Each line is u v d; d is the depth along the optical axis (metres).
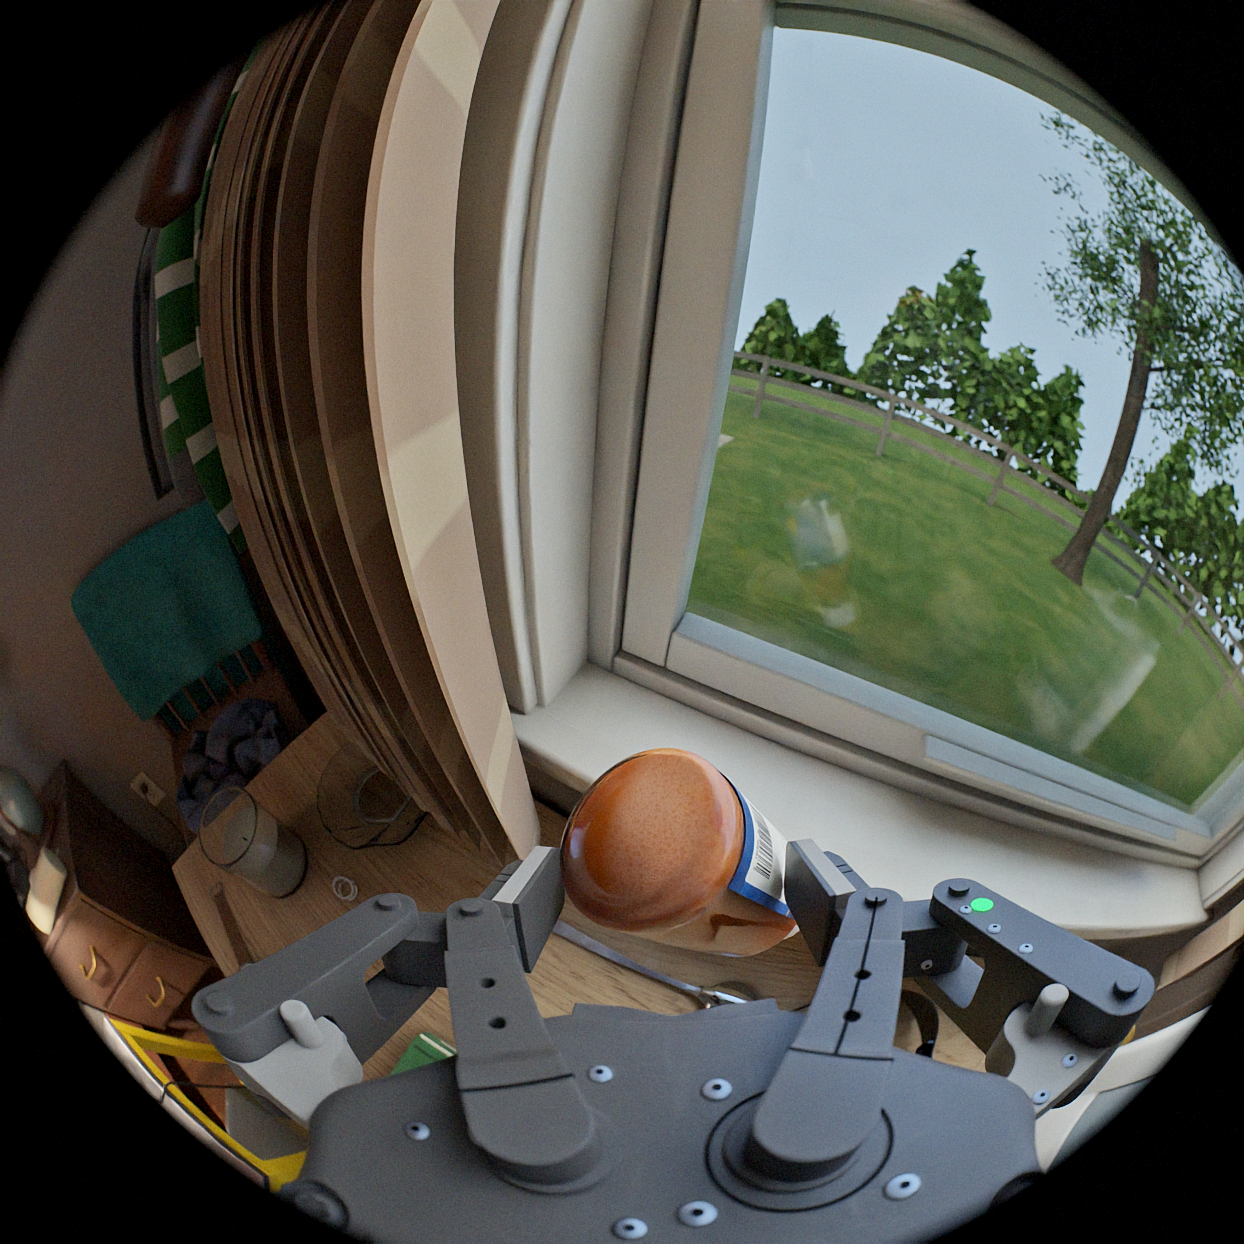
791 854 0.097
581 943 0.249
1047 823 0.178
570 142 0.080
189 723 0.505
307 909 0.207
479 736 0.134
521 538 0.188
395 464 0.068
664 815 0.098
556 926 0.258
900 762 0.232
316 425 0.083
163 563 0.390
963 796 0.209
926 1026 0.150
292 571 0.136
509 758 0.176
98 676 0.268
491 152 0.073
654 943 0.258
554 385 0.155
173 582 0.420
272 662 0.694
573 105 0.066
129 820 0.301
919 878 0.176
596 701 0.276
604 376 0.181
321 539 0.093
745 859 0.086
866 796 0.227
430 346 0.072
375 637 0.132
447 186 0.050
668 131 0.092
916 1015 0.171
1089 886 0.129
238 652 0.609
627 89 0.073
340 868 0.251
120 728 0.326
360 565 0.080
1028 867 0.164
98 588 0.242
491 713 0.150
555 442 0.173
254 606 0.668
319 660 0.185
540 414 0.155
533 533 0.186
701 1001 0.217
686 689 0.275
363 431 0.083
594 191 0.108
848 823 0.212
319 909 0.212
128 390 0.207
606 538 0.236
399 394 0.065
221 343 0.073
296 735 0.592
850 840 0.202
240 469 0.112
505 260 0.104
